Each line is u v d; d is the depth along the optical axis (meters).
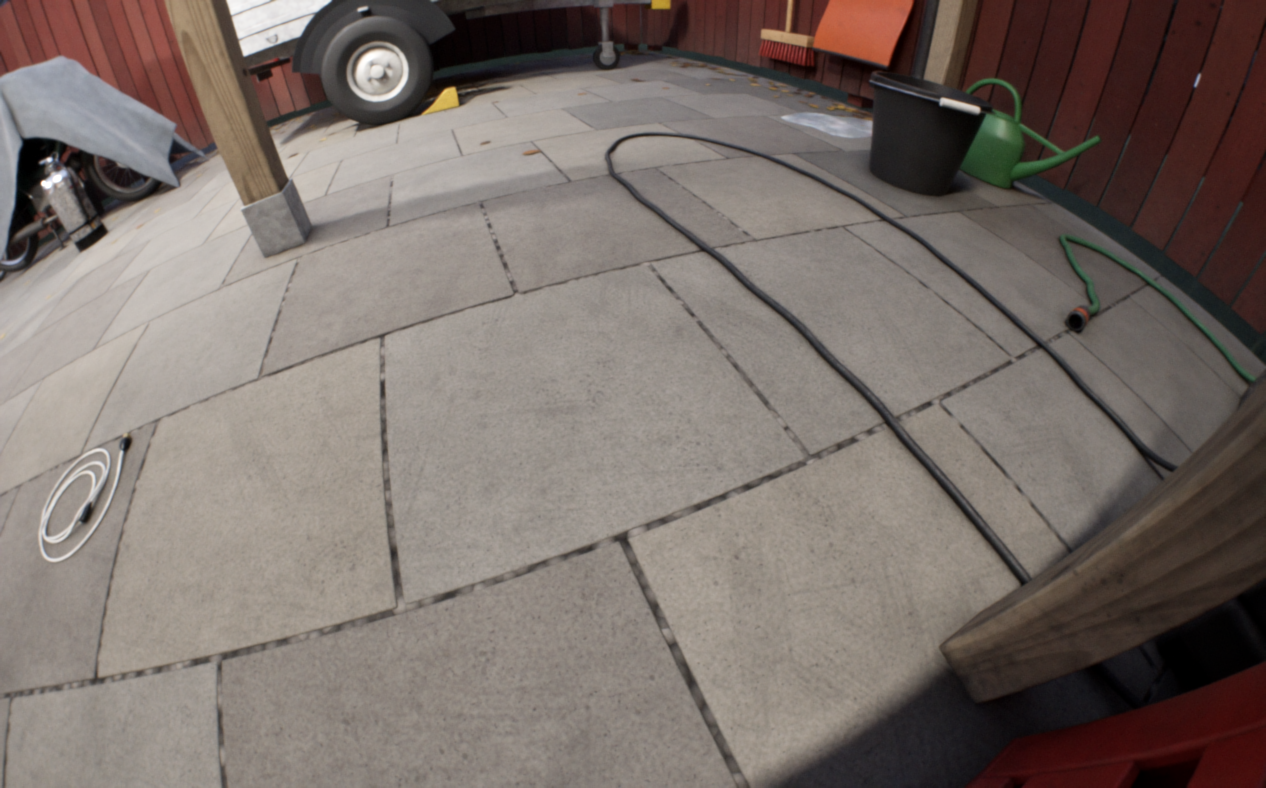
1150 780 0.119
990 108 0.716
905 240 0.744
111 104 1.260
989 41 0.948
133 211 1.539
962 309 0.600
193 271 0.834
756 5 1.790
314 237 0.852
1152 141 0.645
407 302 0.640
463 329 0.587
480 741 0.274
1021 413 0.459
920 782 0.233
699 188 0.885
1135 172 0.727
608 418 0.477
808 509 0.396
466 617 0.339
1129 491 0.369
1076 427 0.439
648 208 0.818
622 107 1.441
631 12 2.748
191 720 0.252
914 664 0.294
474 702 0.294
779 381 0.505
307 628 0.324
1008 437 0.436
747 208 0.817
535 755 0.269
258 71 1.480
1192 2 0.361
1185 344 0.558
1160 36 0.486
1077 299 0.638
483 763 0.264
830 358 0.515
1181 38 0.439
